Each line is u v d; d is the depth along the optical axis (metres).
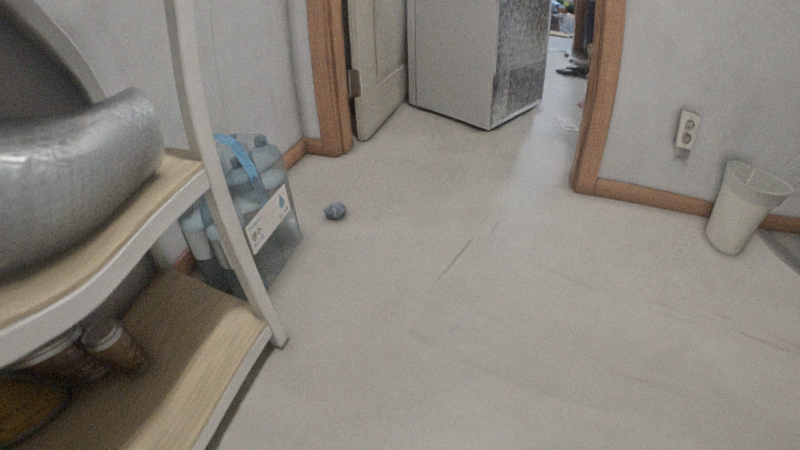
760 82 0.738
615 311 0.762
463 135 1.483
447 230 1.011
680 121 0.886
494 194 1.147
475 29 1.300
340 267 0.900
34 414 0.415
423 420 0.586
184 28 0.338
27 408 0.409
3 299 0.240
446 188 1.176
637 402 0.558
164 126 0.705
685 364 0.602
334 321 0.768
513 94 1.516
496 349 0.708
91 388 0.464
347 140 1.356
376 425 0.576
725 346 0.616
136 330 0.571
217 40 0.806
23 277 0.259
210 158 0.451
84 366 0.448
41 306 0.237
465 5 1.274
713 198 0.985
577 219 1.041
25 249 0.292
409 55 1.593
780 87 0.732
